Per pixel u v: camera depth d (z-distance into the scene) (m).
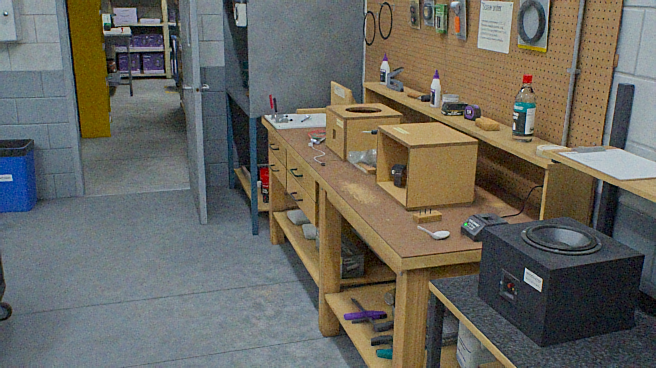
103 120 7.069
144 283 3.725
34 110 4.890
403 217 2.372
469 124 2.665
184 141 6.993
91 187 5.413
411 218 2.363
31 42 4.742
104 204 5.012
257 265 3.983
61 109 4.943
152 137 7.147
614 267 1.652
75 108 5.004
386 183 2.716
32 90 4.844
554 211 2.165
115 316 3.357
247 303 3.513
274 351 3.063
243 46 5.126
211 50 5.139
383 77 3.641
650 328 1.748
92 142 6.889
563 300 1.624
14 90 4.821
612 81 2.082
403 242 2.144
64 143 5.024
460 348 2.529
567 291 1.620
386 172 2.725
